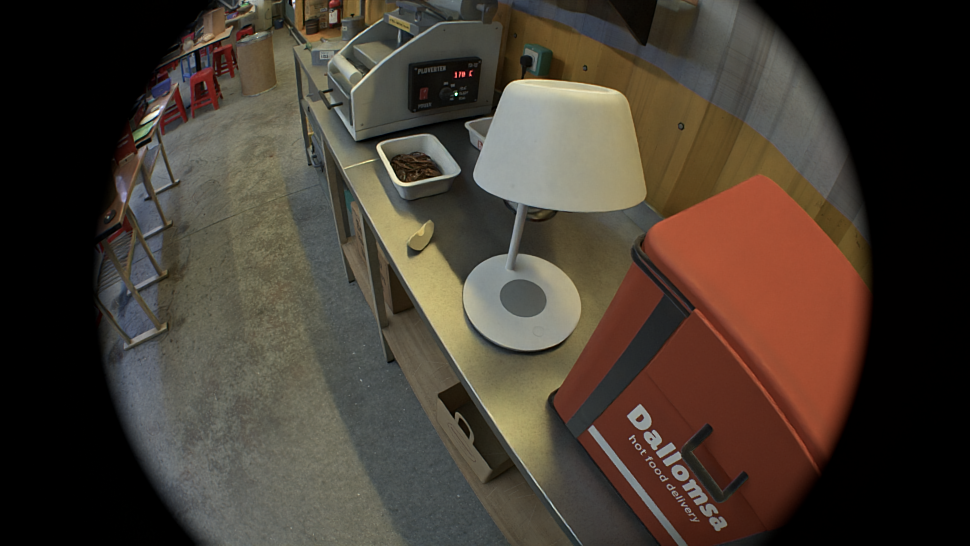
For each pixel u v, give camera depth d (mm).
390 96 848
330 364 1447
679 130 635
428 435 1315
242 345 1430
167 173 2203
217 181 2148
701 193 673
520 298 612
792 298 255
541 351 575
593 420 423
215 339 1421
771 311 241
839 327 240
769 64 421
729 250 281
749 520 233
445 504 1153
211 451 1098
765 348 217
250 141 2498
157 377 1224
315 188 2149
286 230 1899
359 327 1576
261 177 2194
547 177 342
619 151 340
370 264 1056
